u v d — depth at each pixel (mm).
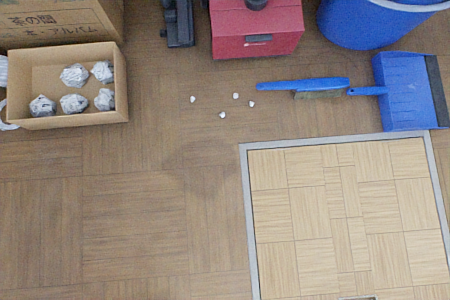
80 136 867
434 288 810
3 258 809
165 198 841
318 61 916
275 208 840
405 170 863
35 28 799
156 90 894
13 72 806
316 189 851
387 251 825
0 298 792
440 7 668
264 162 862
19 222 825
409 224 838
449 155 872
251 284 807
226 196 844
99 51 844
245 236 826
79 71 841
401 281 812
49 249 814
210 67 908
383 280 812
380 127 883
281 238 827
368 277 813
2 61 820
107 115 794
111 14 811
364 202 846
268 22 730
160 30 902
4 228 822
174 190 845
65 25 797
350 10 763
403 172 862
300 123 882
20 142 862
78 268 807
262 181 853
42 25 789
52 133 868
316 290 806
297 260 818
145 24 929
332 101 895
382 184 856
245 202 842
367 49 915
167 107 885
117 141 866
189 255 816
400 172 862
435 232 835
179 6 895
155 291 800
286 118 884
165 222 830
